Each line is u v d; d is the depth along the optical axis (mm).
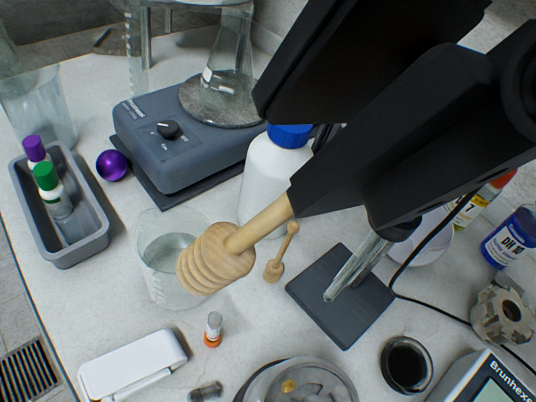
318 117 70
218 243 106
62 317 305
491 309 341
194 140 408
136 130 403
